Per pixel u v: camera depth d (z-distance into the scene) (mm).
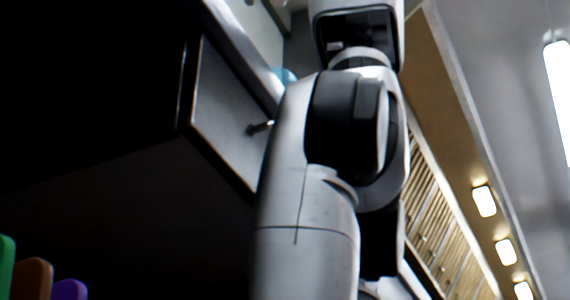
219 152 894
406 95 3835
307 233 654
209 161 899
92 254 1017
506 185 4743
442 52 3448
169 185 931
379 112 740
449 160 4360
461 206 4785
